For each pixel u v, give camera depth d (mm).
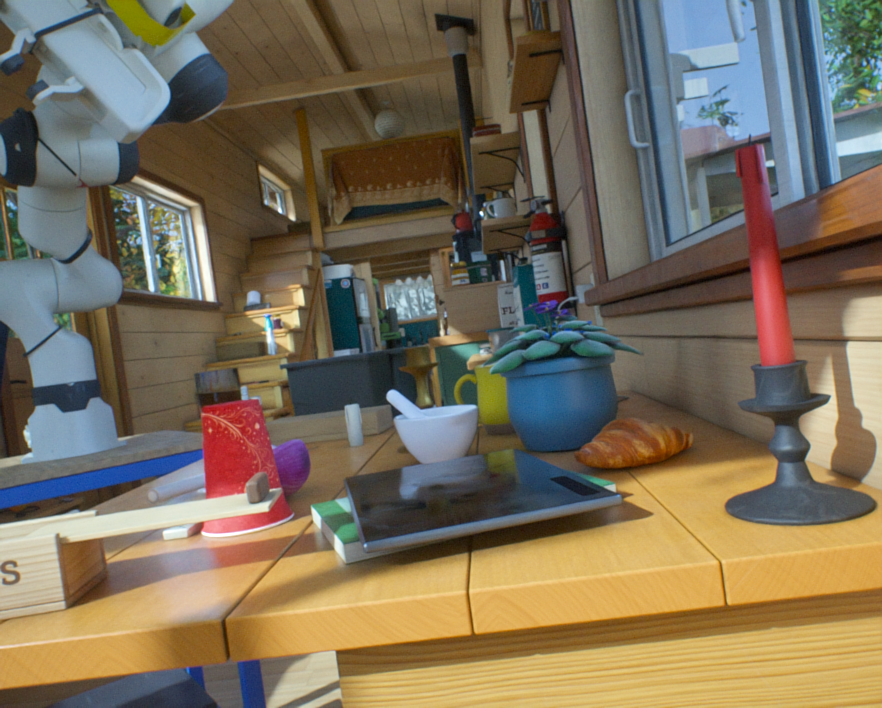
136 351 4314
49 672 416
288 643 408
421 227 6756
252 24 5019
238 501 514
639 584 397
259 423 637
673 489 563
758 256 466
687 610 397
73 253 1350
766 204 464
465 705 434
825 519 431
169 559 562
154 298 4558
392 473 678
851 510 437
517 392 807
